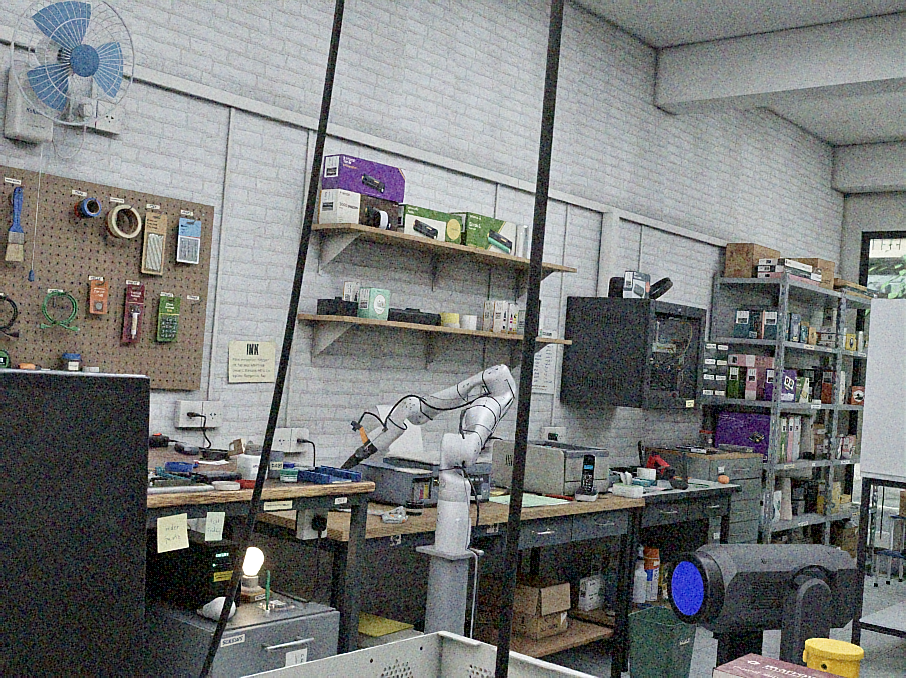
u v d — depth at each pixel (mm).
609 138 5240
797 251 7089
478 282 4507
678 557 3630
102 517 773
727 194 6257
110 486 779
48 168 3000
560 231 4956
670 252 5767
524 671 1167
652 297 5079
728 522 5170
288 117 3634
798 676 1160
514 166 4660
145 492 800
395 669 1184
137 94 3206
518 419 532
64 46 2755
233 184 3497
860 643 5296
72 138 3051
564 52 4909
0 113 2887
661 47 5525
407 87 4112
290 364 3717
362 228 3613
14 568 722
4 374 724
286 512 3298
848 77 4883
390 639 3443
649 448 5615
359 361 3985
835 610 3673
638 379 4740
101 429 776
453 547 2947
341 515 3321
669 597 3659
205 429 3449
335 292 3873
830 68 4941
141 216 3212
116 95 3152
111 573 776
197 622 2540
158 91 3262
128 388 794
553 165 4886
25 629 726
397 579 4207
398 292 4130
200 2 3363
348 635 2766
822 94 5103
